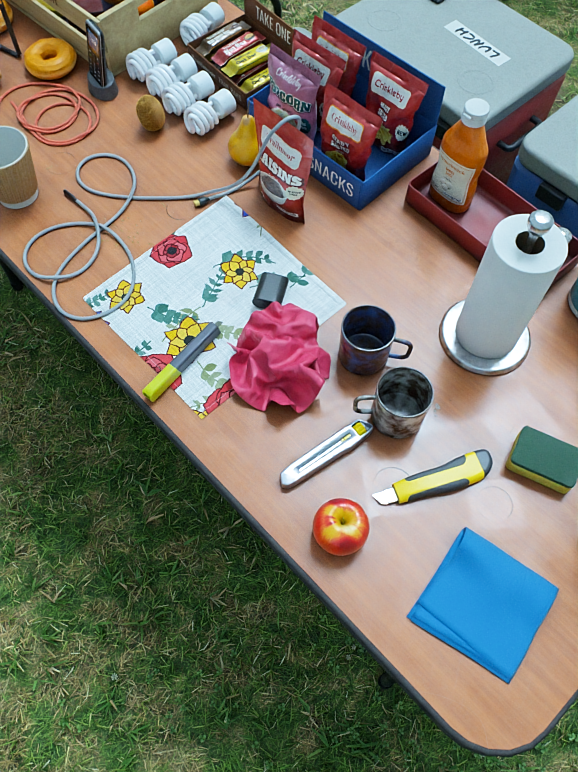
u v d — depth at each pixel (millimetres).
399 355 1103
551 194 1412
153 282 1193
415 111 1223
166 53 1401
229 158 1327
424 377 1025
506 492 1029
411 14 1636
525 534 1000
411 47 1583
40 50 1415
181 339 1142
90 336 1145
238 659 1616
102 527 1755
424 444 1063
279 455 1052
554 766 1522
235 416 1081
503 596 940
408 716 1565
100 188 1290
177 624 1650
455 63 1559
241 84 1409
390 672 922
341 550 938
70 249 1225
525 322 1038
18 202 1248
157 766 1515
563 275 1200
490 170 1708
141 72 1381
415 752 1532
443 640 929
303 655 1621
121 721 1551
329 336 1149
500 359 1117
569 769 1520
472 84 1529
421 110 1277
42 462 1833
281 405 1090
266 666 1607
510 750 875
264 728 1551
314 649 1627
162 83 1360
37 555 1721
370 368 1091
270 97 1284
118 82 1420
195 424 1074
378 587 965
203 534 1749
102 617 1656
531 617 936
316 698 1580
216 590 1687
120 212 1256
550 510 1017
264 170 1211
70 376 1950
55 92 1405
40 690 1582
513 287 952
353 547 939
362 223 1258
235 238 1238
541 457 1020
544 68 1555
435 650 928
